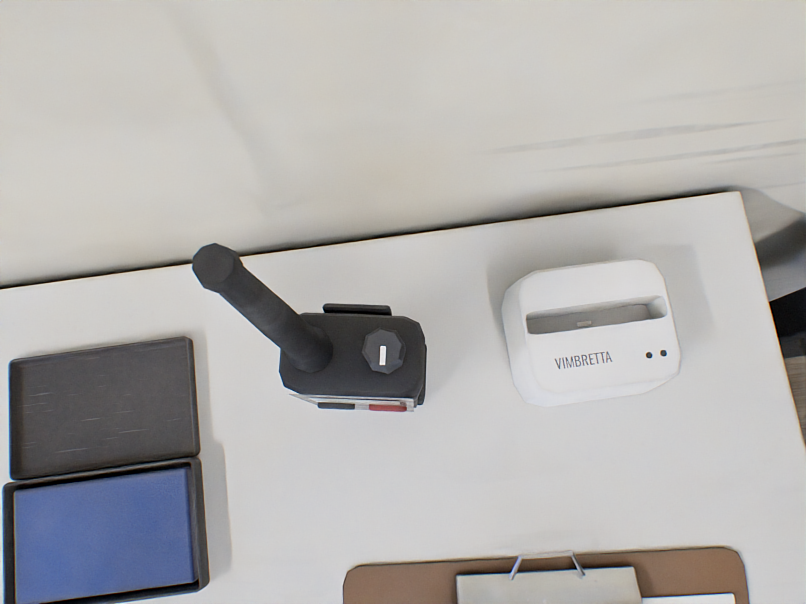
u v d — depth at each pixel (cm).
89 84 22.7
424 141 30.7
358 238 43.4
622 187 40.7
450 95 26.9
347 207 37.6
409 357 26.9
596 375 36.1
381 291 41.3
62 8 19.0
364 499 38.7
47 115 24.3
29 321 41.2
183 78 23.2
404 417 39.7
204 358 40.6
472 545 38.1
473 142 31.5
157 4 19.4
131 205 33.2
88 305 41.4
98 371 40.2
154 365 40.2
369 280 41.5
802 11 24.3
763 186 44.3
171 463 37.8
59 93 23.0
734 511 38.4
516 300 37.2
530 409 39.7
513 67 25.4
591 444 39.3
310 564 38.0
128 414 39.6
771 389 39.8
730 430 39.3
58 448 39.2
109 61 21.7
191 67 22.6
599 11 22.6
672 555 37.6
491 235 42.0
